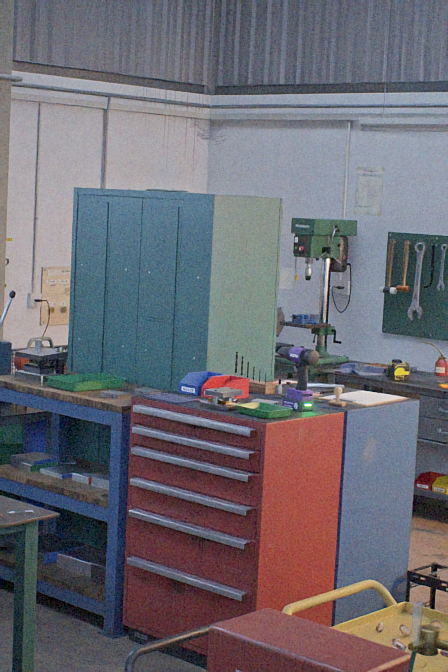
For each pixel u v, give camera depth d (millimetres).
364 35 8265
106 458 6009
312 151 8413
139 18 8604
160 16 8768
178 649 5103
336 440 5026
